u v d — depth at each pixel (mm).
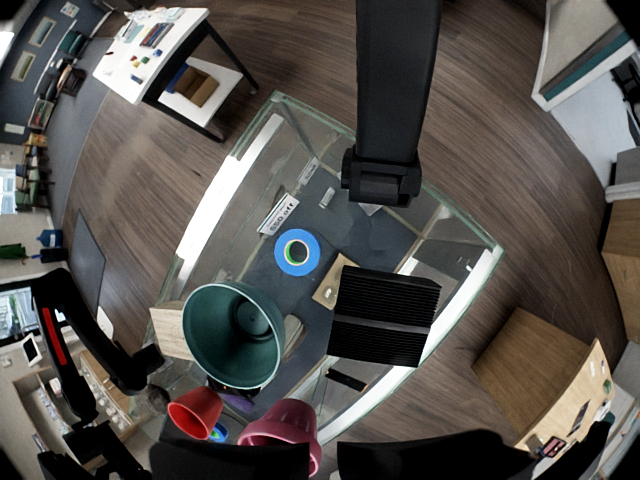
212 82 1106
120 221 1649
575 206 951
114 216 1669
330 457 1391
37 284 208
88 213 1791
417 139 157
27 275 1236
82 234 1835
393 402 1282
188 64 1211
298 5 1256
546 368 604
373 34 97
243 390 367
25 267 1258
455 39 1061
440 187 1181
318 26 1244
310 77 1280
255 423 288
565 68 512
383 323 291
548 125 962
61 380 172
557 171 980
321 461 1408
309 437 275
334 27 1224
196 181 1458
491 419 1132
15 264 1098
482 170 1121
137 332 1681
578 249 958
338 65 1242
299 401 372
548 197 1017
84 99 1892
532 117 995
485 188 1124
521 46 916
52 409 587
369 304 300
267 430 266
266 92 1338
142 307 1636
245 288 291
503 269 1121
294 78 1299
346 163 216
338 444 80
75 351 1348
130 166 1602
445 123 1147
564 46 477
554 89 724
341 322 306
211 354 323
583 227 936
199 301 319
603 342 824
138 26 687
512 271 1107
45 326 196
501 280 1125
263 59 1331
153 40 636
